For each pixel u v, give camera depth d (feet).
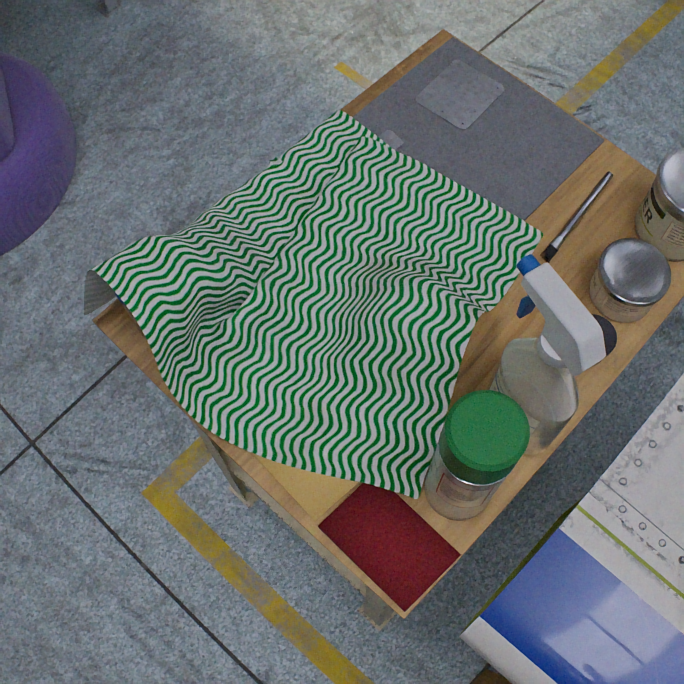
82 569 5.046
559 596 2.390
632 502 2.468
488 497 2.336
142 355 2.799
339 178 3.018
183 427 5.429
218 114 6.455
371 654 4.860
